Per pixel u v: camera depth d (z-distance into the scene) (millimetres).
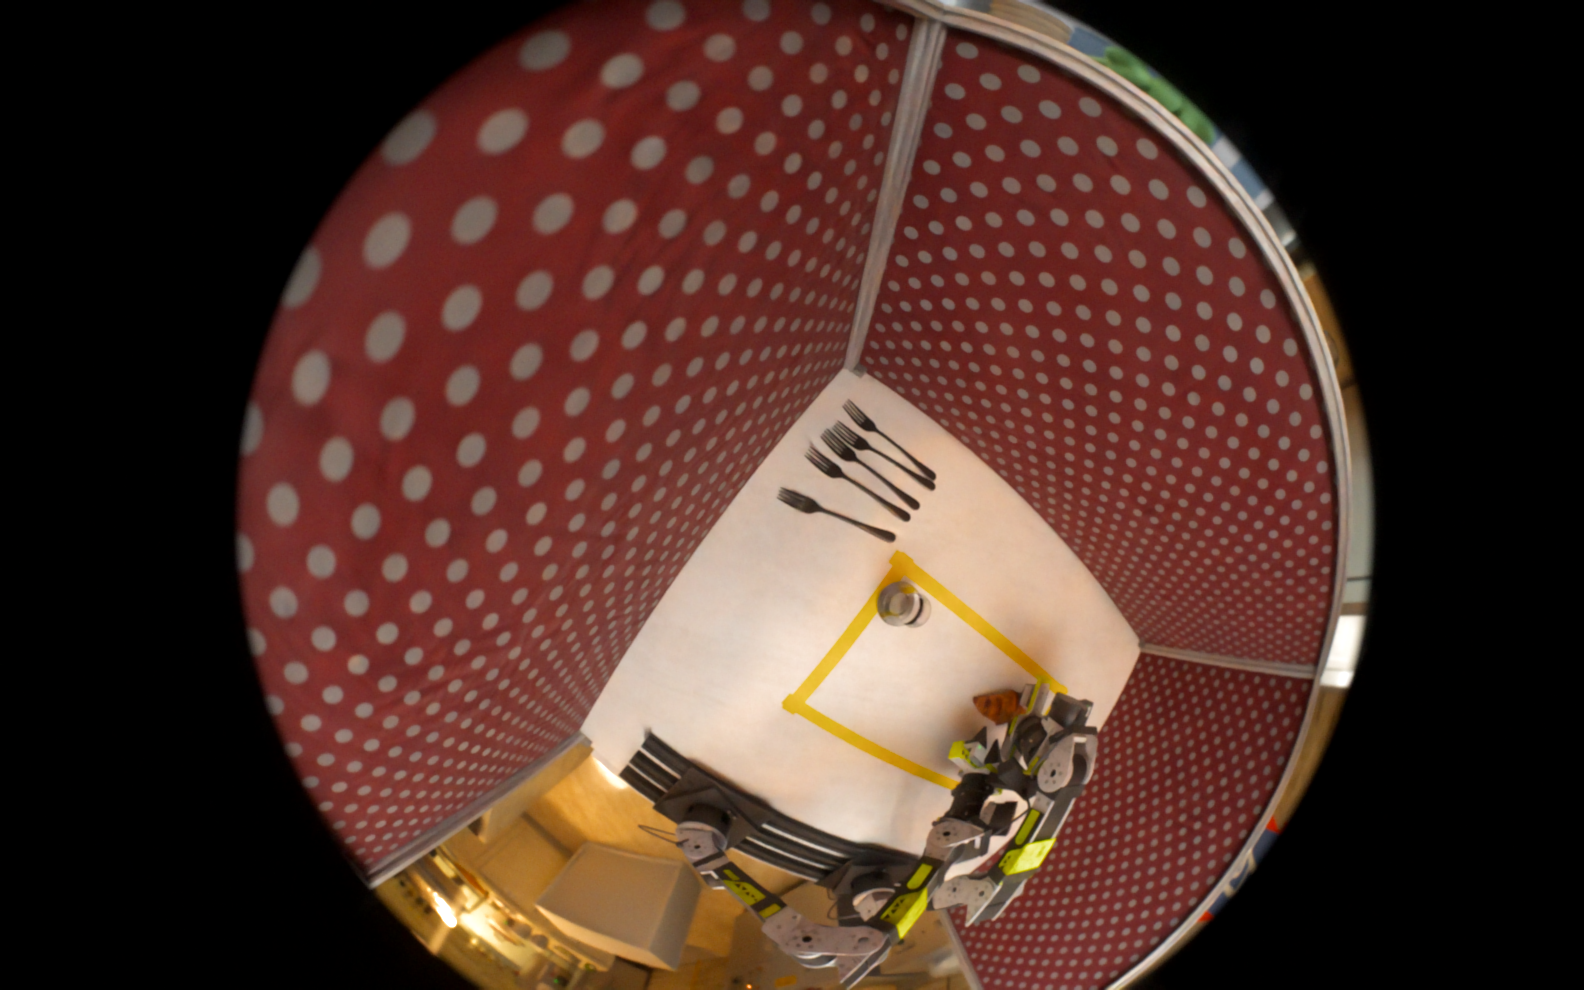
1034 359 302
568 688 353
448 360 59
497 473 119
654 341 173
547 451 149
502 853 537
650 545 371
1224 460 130
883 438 577
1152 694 397
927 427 581
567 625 277
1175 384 151
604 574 303
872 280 347
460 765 129
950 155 134
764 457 559
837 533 557
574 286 95
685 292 162
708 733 510
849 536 556
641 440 234
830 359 497
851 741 512
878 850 464
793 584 546
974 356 376
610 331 136
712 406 298
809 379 482
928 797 491
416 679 81
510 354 89
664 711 514
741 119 69
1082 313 197
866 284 362
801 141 104
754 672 527
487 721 176
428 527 83
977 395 439
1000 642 534
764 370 337
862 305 410
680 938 532
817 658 531
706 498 445
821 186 158
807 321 332
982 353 360
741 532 555
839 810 489
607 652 434
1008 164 110
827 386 588
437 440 72
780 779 499
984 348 350
